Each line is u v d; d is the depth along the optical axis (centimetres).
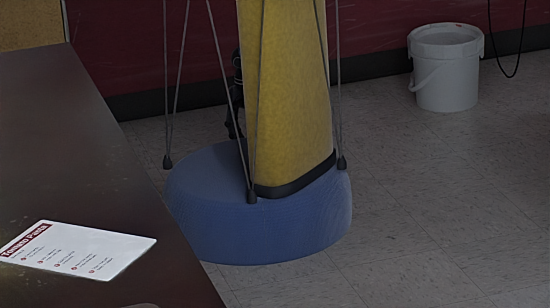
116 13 515.4
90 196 248.6
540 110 513.0
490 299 395.1
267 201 418.5
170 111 533.2
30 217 242.7
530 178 462.8
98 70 520.8
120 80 524.5
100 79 522.2
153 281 219.4
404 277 409.5
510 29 561.9
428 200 453.3
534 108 515.0
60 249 230.7
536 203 446.3
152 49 523.8
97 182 253.7
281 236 418.8
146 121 528.6
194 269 222.0
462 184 462.2
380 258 420.7
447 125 506.4
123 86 525.6
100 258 226.9
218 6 525.2
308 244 423.6
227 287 411.2
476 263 414.1
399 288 404.0
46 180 256.0
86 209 244.0
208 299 213.2
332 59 544.8
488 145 488.5
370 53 548.3
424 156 483.9
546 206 444.0
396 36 549.3
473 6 554.0
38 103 290.4
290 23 405.4
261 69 404.6
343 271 415.1
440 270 411.8
